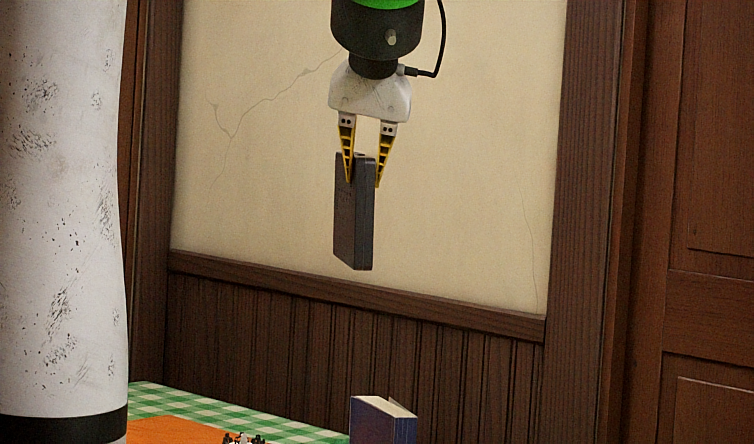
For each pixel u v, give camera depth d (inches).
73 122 37.28
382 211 97.94
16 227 37.09
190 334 109.27
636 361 88.12
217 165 108.08
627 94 86.00
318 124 101.66
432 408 94.73
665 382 87.16
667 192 86.82
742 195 83.85
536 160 90.08
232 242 107.04
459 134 93.86
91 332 37.59
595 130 86.61
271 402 103.86
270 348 104.00
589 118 86.87
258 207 105.35
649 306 87.57
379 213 98.11
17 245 37.04
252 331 105.26
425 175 95.62
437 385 94.42
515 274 91.05
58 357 37.04
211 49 108.54
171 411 95.45
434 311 94.25
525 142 90.61
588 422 86.84
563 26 88.86
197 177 109.45
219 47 108.00
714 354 84.84
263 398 104.40
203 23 109.11
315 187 101.82
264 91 105.02
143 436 86.99
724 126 84.59
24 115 37.06
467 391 92.88
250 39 105.94
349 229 60.16
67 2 36.84
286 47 103.64
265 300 104.31
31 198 37.06
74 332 37.25
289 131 103.42
